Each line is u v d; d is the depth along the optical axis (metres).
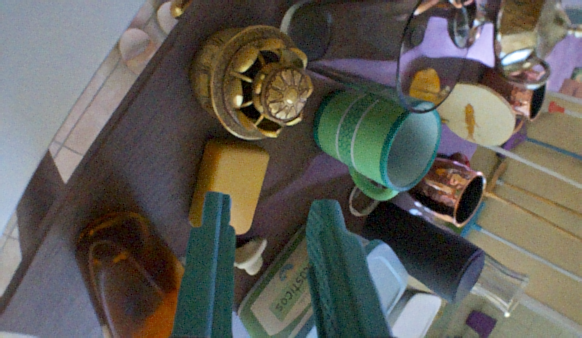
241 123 0.277
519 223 1.834
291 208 0.444
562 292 1.575
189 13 0.298
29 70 0.238
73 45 0.251
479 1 0.513
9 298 0.276
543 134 1.944
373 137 0.346
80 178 0.284
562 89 3.400
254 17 0.327
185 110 0.317
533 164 1.794
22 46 0.230
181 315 0.107
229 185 0.335
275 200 0.423
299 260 0.434
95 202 0.297
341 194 0.496
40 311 0.295
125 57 0.974
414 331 0.563
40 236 0.282
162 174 0.325
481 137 0.480
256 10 0.326
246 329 0.429
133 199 0.317
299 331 0.376
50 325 0.305
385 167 0.341
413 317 0.538
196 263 0.124
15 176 0.255
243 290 0.443
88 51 0.259
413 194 0.565
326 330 0.137
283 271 0.437
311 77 0.391
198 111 0.325
